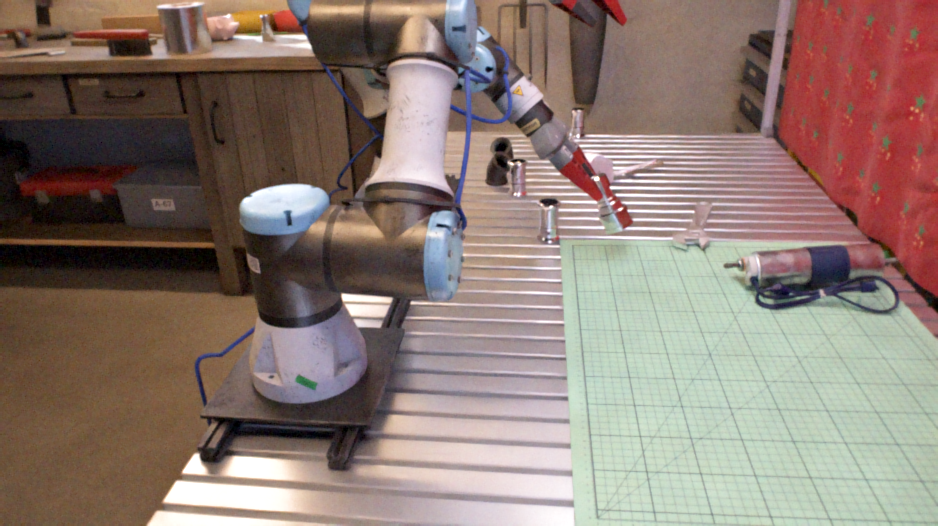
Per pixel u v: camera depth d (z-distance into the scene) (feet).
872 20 3.681
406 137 2.252
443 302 3.168
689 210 4.034
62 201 9.030
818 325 2.878
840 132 4.039
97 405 6.824
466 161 2.228
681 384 2.554
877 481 2.089
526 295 3.235
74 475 5.953
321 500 2.111
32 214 9.140
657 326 2.913
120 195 8.827
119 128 10.080
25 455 6.196
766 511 2.003
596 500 2.065
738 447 2.245
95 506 5.625
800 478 2.113
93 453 6.198
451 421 2.423
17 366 7.475
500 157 4.485
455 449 2.296
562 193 4.338
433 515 2.045
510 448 2.292
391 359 2.622
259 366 2.435
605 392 2.527
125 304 8.639
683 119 9.142
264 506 2.095
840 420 2.344
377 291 2.230
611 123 9.270
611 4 3.446
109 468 6.020
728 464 2.178
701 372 2.615
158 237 8.683
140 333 8.012
